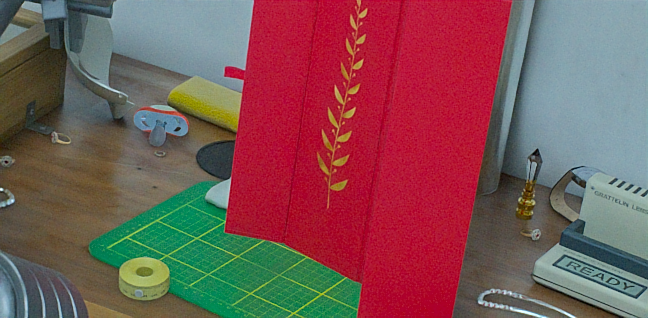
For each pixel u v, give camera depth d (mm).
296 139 1889
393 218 1750
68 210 1951
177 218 1959
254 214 1931
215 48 2264
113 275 1848
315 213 1900
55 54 2119
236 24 2240
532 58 2107
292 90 1867
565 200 2125
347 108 1837
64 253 1873
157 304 1811
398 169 1729
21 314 1252
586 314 1905
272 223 1932
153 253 1888
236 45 2251
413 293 1782
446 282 1774
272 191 1917
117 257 1872
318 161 1879
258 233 1939
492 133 2073
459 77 1685
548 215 2087
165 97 2223
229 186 1985
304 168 1894
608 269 1935
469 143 1712
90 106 2174
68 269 1847
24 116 2094
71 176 2017
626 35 2054
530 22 2093
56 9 1870
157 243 1907
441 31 1668
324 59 1839
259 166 1907
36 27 2103
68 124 2126
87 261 1865
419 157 1722
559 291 1930
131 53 2313
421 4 1659
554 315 1894
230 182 2004
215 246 1918
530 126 2138
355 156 1846
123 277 1813
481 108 1696
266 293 1849
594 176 1980
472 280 1935
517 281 1946
